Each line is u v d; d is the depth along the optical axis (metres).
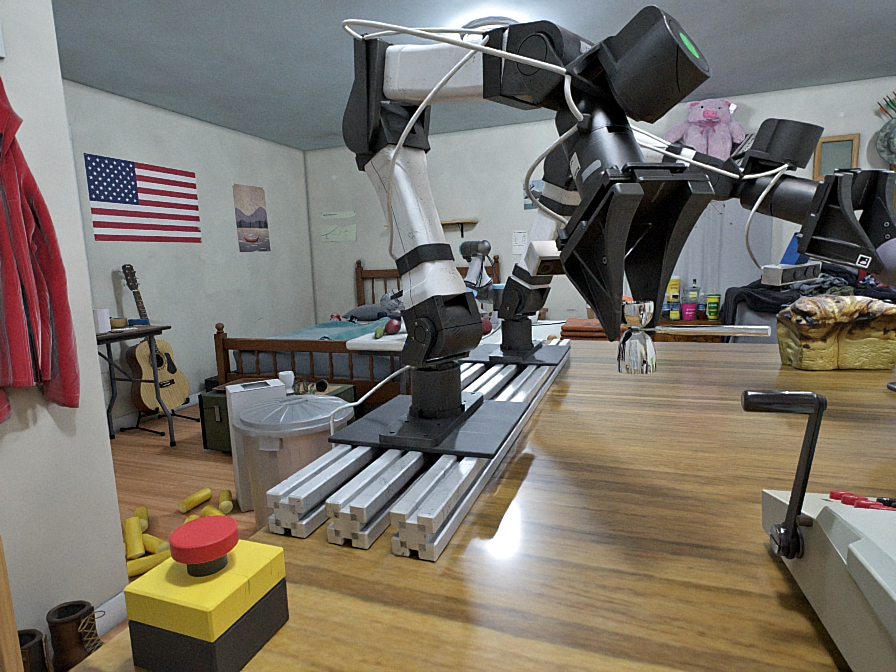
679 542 0.442
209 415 3.020
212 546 0.319
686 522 0.474
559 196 0.936
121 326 3.092
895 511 0.312
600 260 0.420
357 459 0.555
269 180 4.989
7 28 1.312
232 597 0.312
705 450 0.642
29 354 1.261
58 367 1.357
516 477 0.584
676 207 0.391
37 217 1.298
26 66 1.354
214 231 4.353
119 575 1.621
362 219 5.369
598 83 0.443
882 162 3.833
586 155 0.425
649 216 0.412
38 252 1.317
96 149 3.398
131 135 3.630
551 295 4.812
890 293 3.231
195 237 4.167
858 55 3.307
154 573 0.332
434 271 0.602
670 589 0.381
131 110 3.627
